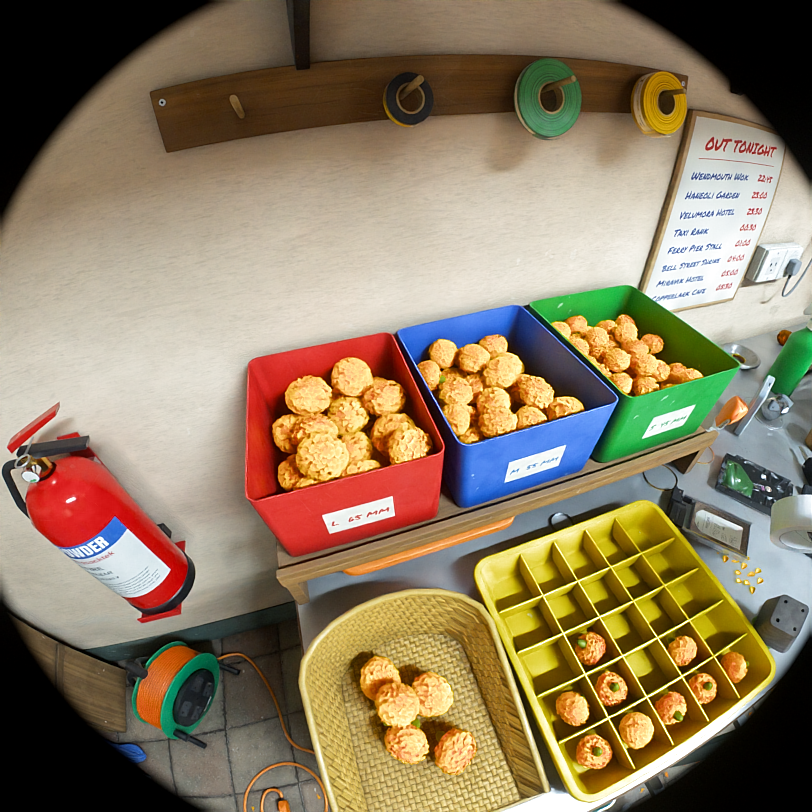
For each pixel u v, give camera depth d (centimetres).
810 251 90.3
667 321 69.3
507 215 61.1
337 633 49.2
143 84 36.4
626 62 49.3
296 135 45.6
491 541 65.7
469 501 57.2
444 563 63.3
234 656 124.2
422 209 56.6
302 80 40.5
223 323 58.7
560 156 57.0
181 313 55.6
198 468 76.0
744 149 62.5
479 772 42.5
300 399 56.9
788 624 43.3
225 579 105.1
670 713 42.6
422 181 54.0
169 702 91.2
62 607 92.7
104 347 54.7
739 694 42.9
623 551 62.7
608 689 46.0
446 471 59.1
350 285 61.1
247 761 101.4
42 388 55.0
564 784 38.4
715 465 74.3
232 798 92.9
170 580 74.1
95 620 101.0
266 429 61.7
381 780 42.3
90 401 59.4
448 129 50.3
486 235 62.4
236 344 61.6
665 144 59.9
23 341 49.5
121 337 54.7
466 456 49.1
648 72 49.3
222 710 111.8
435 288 66.0
